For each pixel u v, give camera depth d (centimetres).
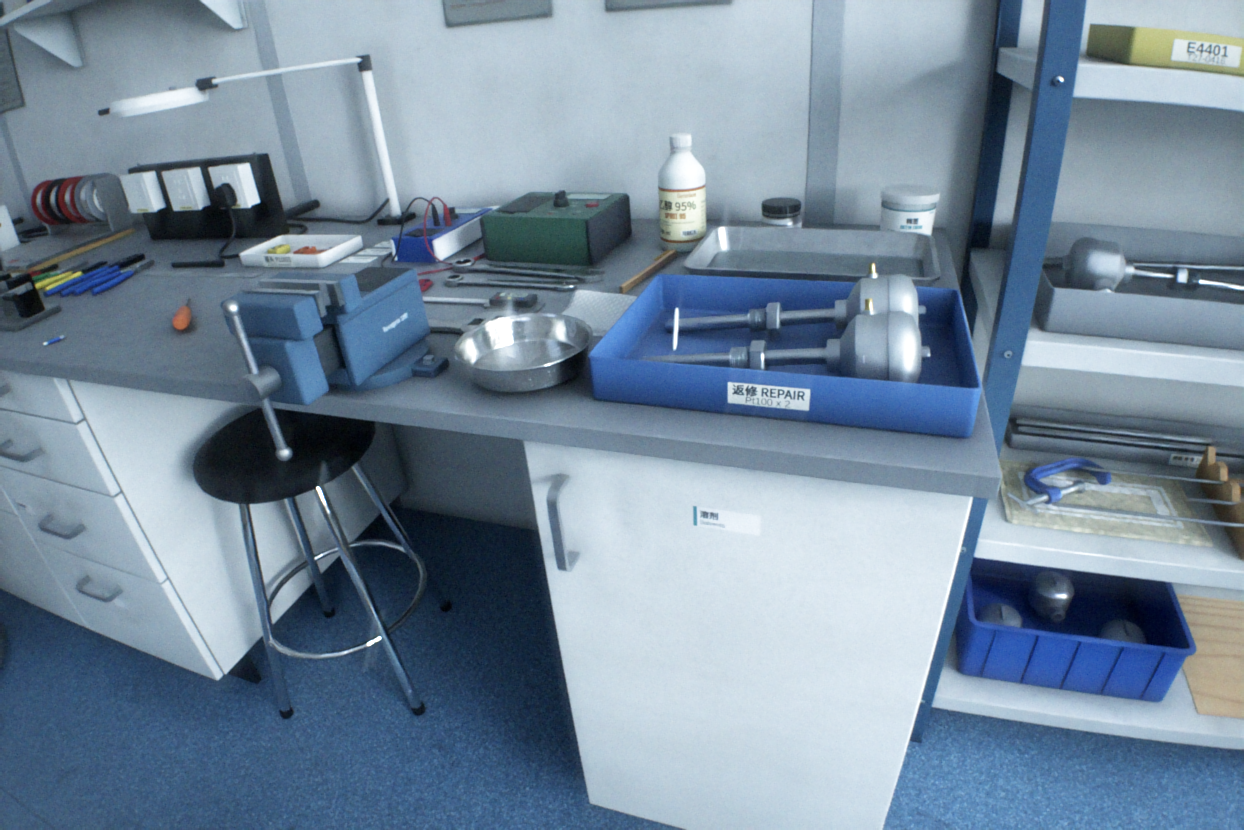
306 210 148.3
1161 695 108.4
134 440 111.9
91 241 150.3
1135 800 108.2
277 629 157.9
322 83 136.5
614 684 89.8
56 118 164.3
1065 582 125.2
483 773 124.2
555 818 116.0
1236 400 112.4
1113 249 87.9
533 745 128.9
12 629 158.4
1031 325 85.8
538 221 106.4
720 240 107.8
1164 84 63.8
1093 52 78.1
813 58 107.8
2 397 106.5
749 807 95.5
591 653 87.9
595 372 67.3
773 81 111.7
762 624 75.7
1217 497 98.5
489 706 137.2
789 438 60.9
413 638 154.0
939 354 72.8
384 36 127.5
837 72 107.8
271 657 129.4
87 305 111.4
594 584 80.9
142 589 123.5
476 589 166.6
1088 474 108.9
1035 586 126.5
